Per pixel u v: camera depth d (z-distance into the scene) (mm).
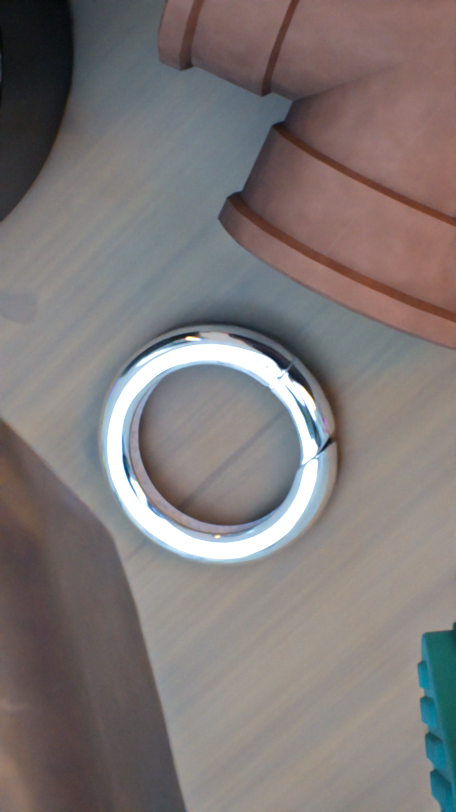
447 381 310
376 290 268
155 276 318
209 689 330
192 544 319
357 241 268
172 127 312
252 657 327
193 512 325
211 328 312
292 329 314
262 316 315
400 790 326
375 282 268
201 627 329
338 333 312
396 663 321
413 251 268
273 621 325
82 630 57
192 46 276
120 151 315
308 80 273
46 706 52
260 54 271
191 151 312
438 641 231
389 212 267
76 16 312
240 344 310
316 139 273
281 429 318
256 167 282
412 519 316
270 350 310
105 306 321
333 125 271
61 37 308
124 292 320
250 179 283
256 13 267
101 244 319
